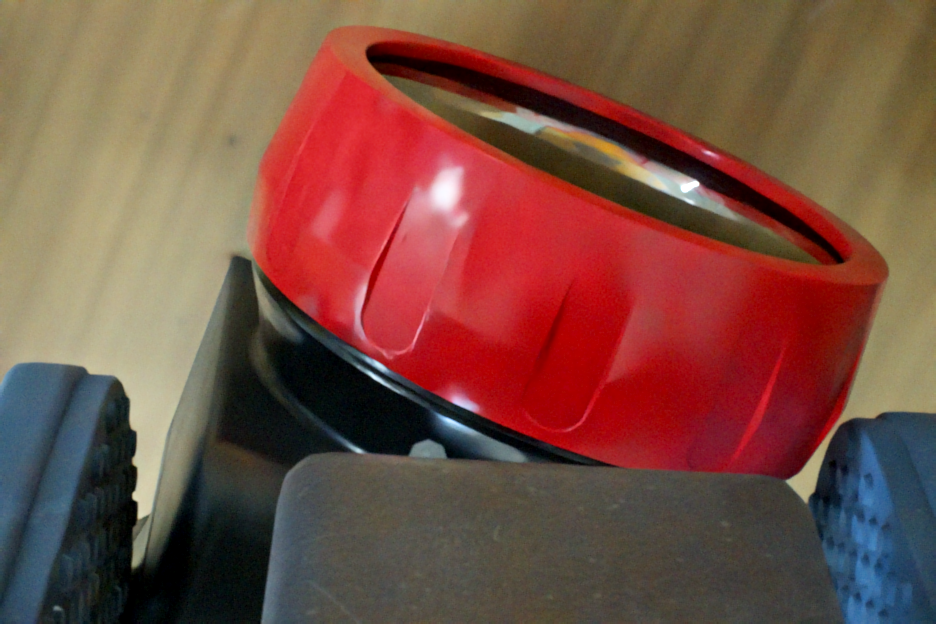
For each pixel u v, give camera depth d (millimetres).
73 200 221
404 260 166
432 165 165
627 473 113
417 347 166
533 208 162
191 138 220
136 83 217
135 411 230
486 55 212
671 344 164
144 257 224
